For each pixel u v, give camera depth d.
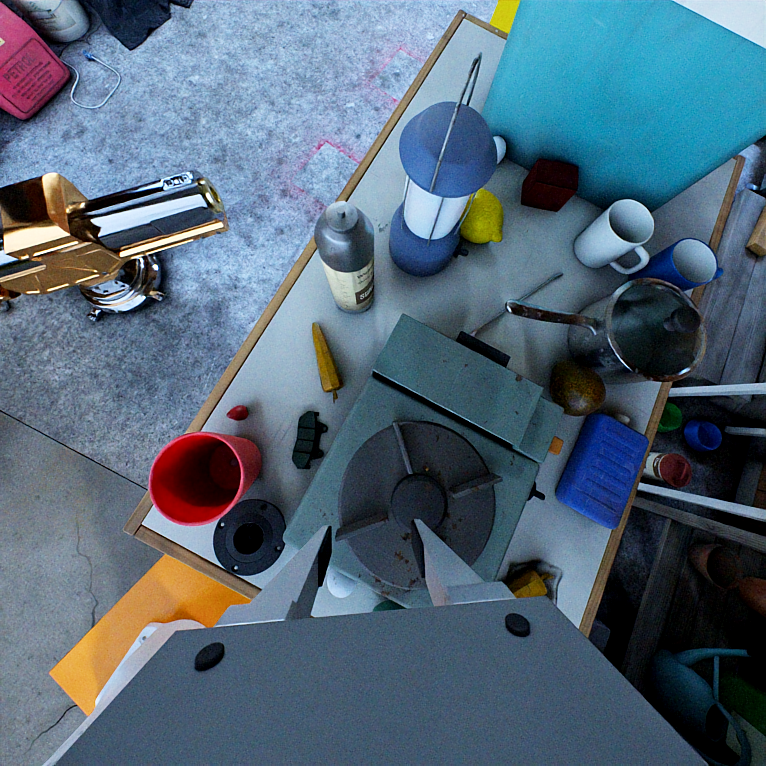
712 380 1.231
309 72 1.536
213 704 0.055
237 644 0.069
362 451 0.350
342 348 0.450
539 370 0.469
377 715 0.052
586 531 0.434
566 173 0.472
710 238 0.538
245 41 1.536
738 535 0.878
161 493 0.319
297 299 0.457
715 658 0.880
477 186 0.299
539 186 0.471
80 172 1.350
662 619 1.013
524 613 0.076
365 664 0.062
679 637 1.008
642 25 0.321
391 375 0.352
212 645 0.067
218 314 1.294
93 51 1.456
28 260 0.959
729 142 0.371
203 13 1.544
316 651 0.066
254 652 0.067
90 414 1.187
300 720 0.051
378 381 0.368
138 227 0.972
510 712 0.051
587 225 0.520
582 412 0.402
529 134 0.474
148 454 1.180
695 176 0.421
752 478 1.318
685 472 1.169
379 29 1.618
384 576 0.330
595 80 0.379
